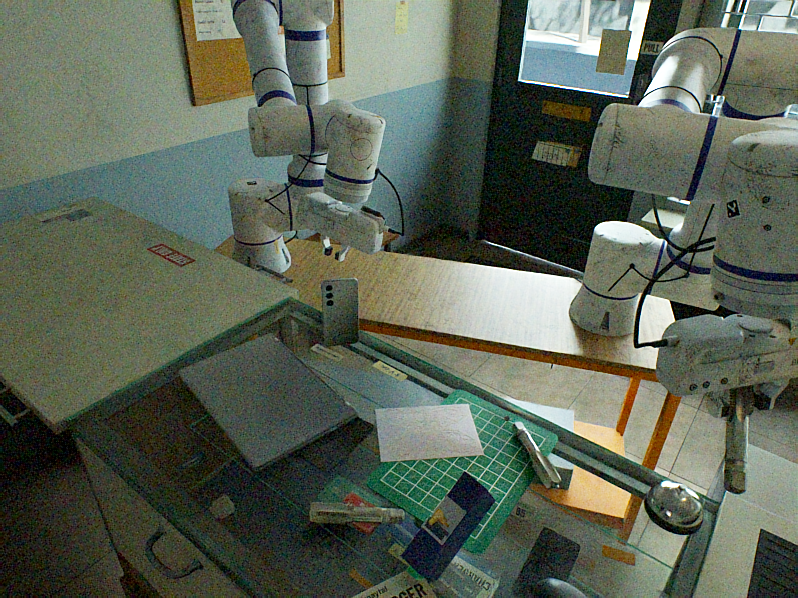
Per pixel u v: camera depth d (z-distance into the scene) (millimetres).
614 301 1590
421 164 3510
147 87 1969
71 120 1807
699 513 849
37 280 1453
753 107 1075
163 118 2054
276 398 1067
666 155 648
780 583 787
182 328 1286
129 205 2061
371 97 2927
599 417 2430
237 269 1528
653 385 2621
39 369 1151
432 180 3677
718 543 845
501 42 3246
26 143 1727
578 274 3519
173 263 1548
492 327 1650
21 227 1721
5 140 1680
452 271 1934
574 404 2497
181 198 2225
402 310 1716
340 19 2554
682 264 1424
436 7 3108
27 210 1792
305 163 1753
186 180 2216
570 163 3255
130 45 1876
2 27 1583
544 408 2102
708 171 635
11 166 1715
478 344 1611
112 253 1590
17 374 1136
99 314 1327
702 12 2572
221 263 1555
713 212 1287
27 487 2047
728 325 602
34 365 1162
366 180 1125
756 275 547
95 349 1212
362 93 2861
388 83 2998
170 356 1198
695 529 851
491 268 1960
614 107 684
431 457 969
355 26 2667
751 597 770
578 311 1664
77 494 2026
